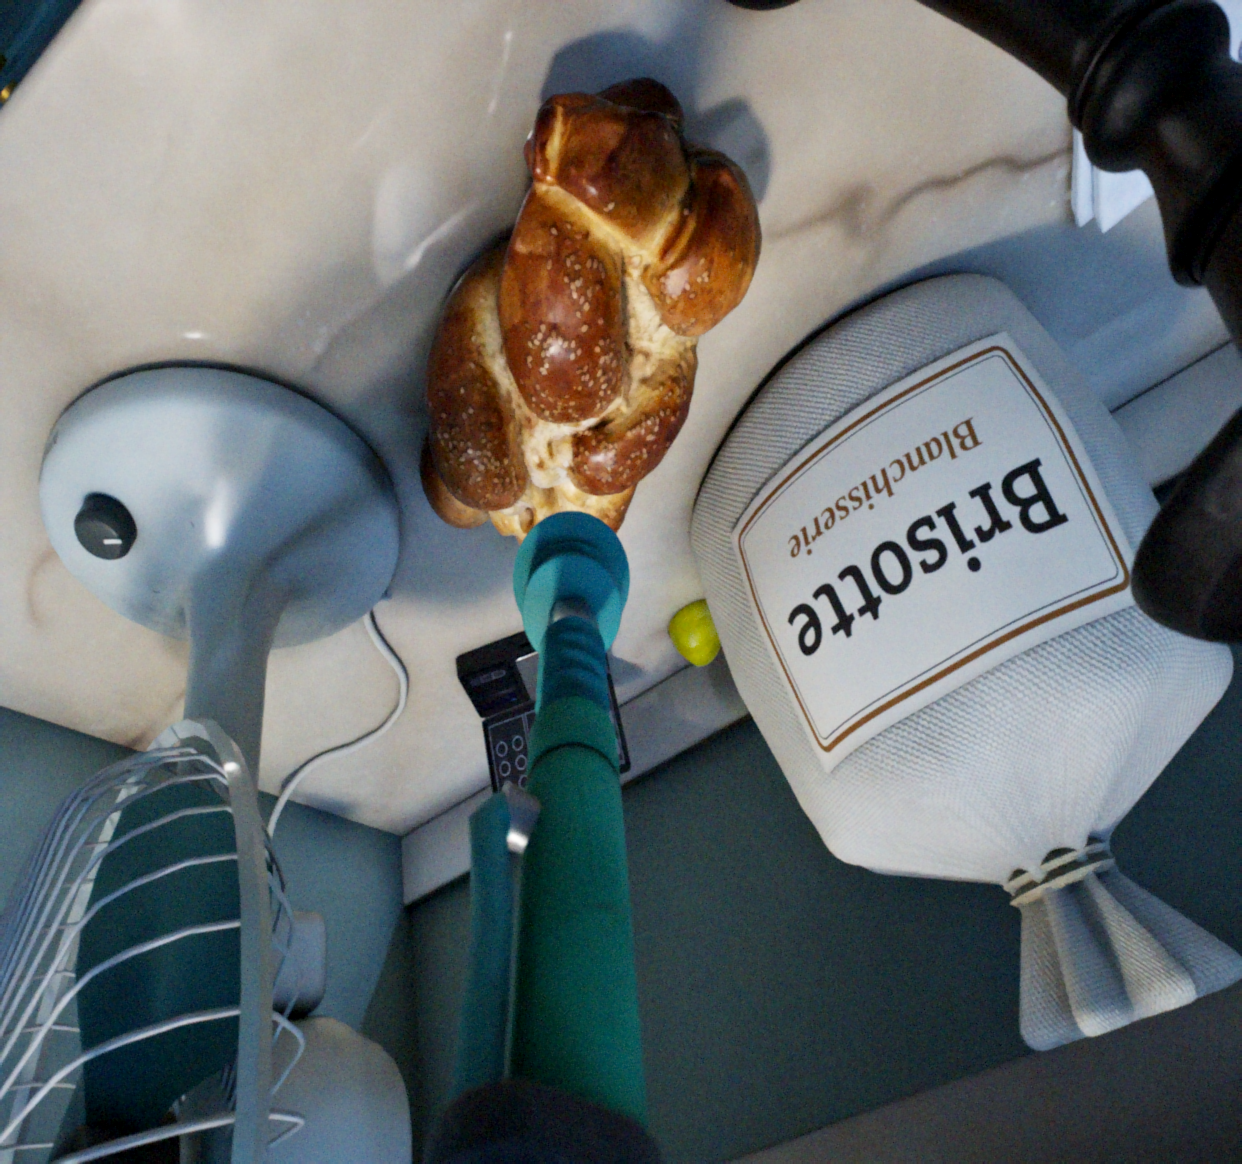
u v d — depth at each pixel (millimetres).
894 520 324
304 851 617
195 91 244
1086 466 302
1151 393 514
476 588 478
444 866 696
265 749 552
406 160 277
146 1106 223
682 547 506
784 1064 497
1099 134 129
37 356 293
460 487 316
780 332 388
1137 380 506
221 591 330
